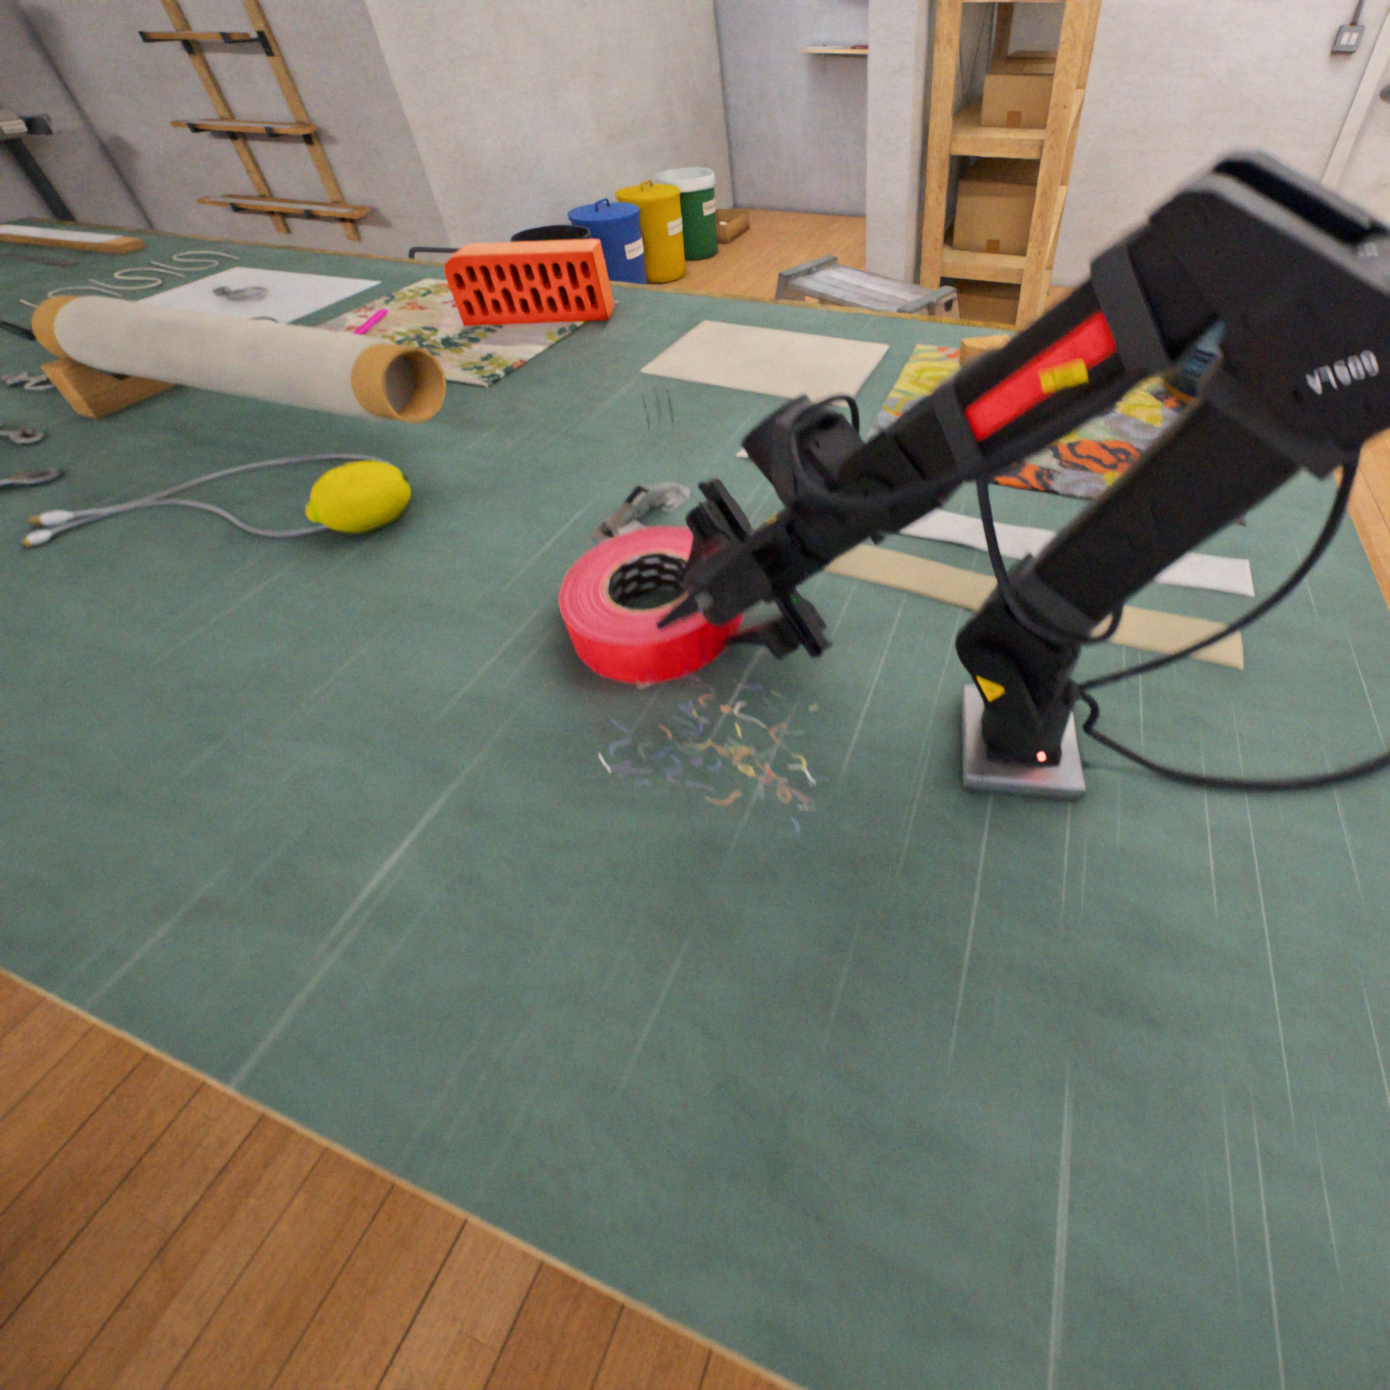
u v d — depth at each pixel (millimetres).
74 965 427
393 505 744
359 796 514
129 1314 910
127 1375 870
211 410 983
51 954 432
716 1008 406
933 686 588
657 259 3873
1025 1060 385
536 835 489
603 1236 333
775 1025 399
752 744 545
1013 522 762
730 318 1228
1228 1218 335
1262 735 547
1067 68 2047
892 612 657
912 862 471
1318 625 638
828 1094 374
